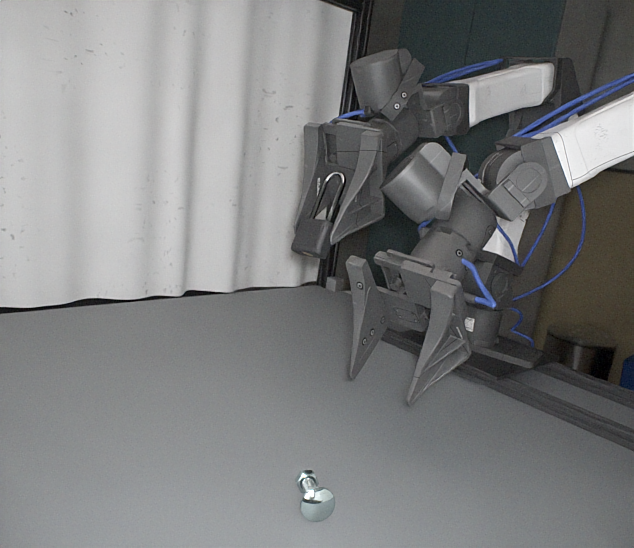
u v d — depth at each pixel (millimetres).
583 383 876
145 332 870
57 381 674
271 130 1146
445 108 693
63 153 888
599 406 817
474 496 552
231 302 1085
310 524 480
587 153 547
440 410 734
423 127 711
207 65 1021
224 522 468
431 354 516
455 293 485
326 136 658
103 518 454
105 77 906
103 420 601
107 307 962
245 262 1181
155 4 917
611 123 544
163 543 435
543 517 533
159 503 481
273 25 1086
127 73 915
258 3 1045
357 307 564
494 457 632
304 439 616
